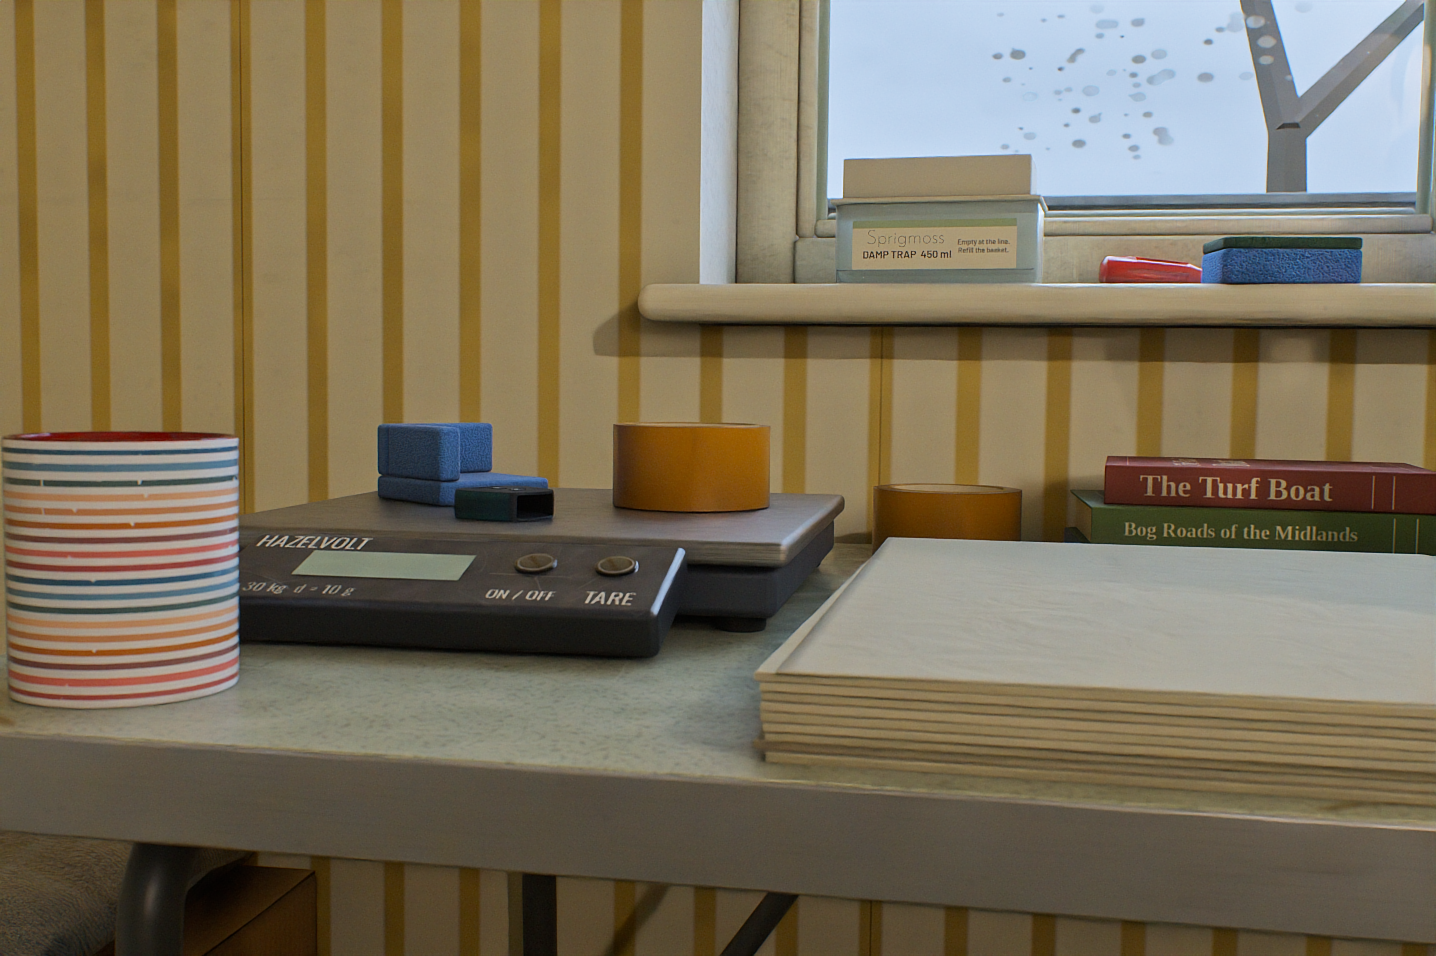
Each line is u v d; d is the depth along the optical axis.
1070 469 1.087
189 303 1.215
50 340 1.241
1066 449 1.086
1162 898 0.421
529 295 1.158
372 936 1.219
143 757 0.481
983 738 0.449
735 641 0.676
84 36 1.218
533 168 1.151
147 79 1.209
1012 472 1.095
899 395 1.107
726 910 1.159
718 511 0.834
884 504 0.984
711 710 0.534
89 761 0.485
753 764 0.460
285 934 1.085
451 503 0.844
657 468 0.824
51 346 1.242
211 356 1.214
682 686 0.575
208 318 1.212
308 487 1.205
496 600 0.630
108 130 1.219
